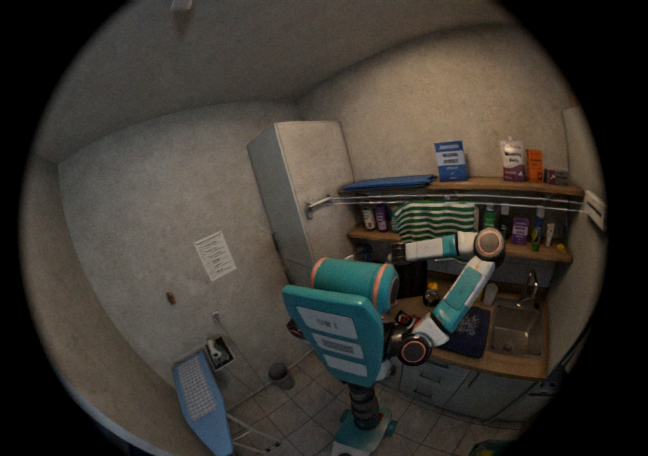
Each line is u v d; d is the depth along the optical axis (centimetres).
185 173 100.1
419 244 55.1
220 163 114.9
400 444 63.5
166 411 54.8
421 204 64.8
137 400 39.3
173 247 98.7
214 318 115.0
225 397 117.4
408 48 65.8
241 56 62.5
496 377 41.1
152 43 26.0
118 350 54.6
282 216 124.1
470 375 54.0
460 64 51.4
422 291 106.1
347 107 116.5
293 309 44.2
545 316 39.2
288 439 87.8
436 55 57.7
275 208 127.0
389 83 87.3
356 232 135.3
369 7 37.8
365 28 54.5
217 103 104.6
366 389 56.0
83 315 38.0
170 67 45.9
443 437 52.6
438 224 61.0
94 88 22.2
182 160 97.6
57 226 33.4
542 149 37.4
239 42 51.0
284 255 145.8
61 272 30.6
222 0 23.0
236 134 119.3
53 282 21.9
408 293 109.1
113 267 70.4
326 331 42.1
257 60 70.8
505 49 24.9
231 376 123.5
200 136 102.8
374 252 153.8
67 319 23.6
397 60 75.1
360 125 116.5
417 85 76.3
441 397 72.8
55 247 29.3
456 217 55.8
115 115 49.3
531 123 37.1
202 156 106.0
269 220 141.0
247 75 83.2
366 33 59.0
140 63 31.5
